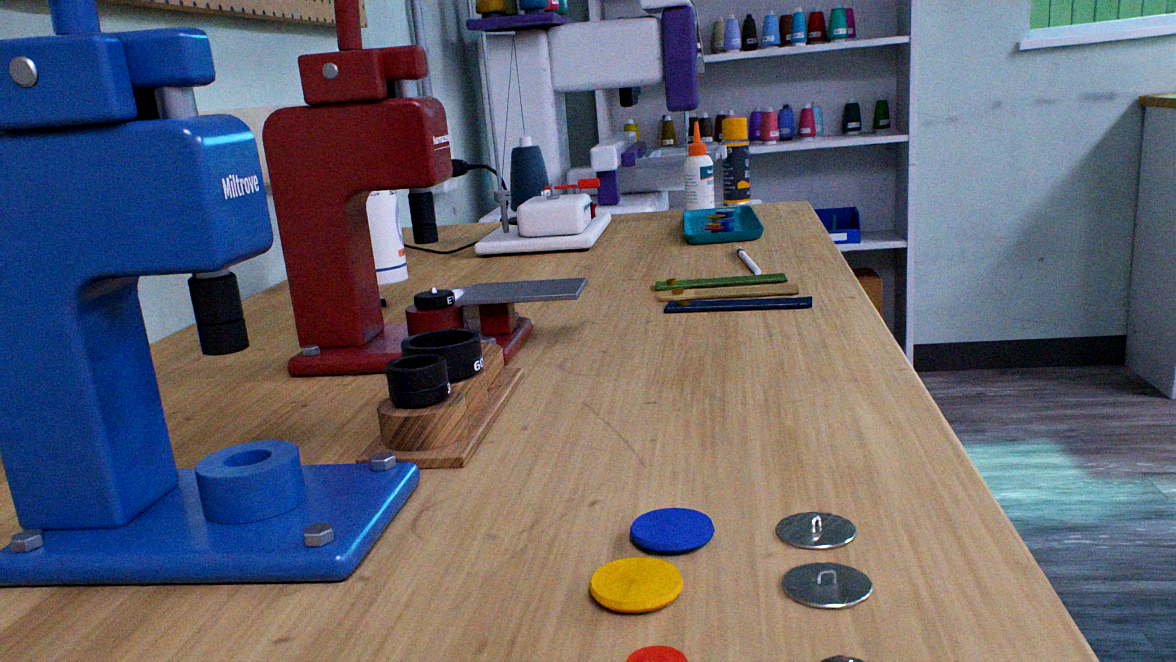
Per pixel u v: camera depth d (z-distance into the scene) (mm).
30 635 408
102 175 413
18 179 419
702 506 469
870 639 352
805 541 423
